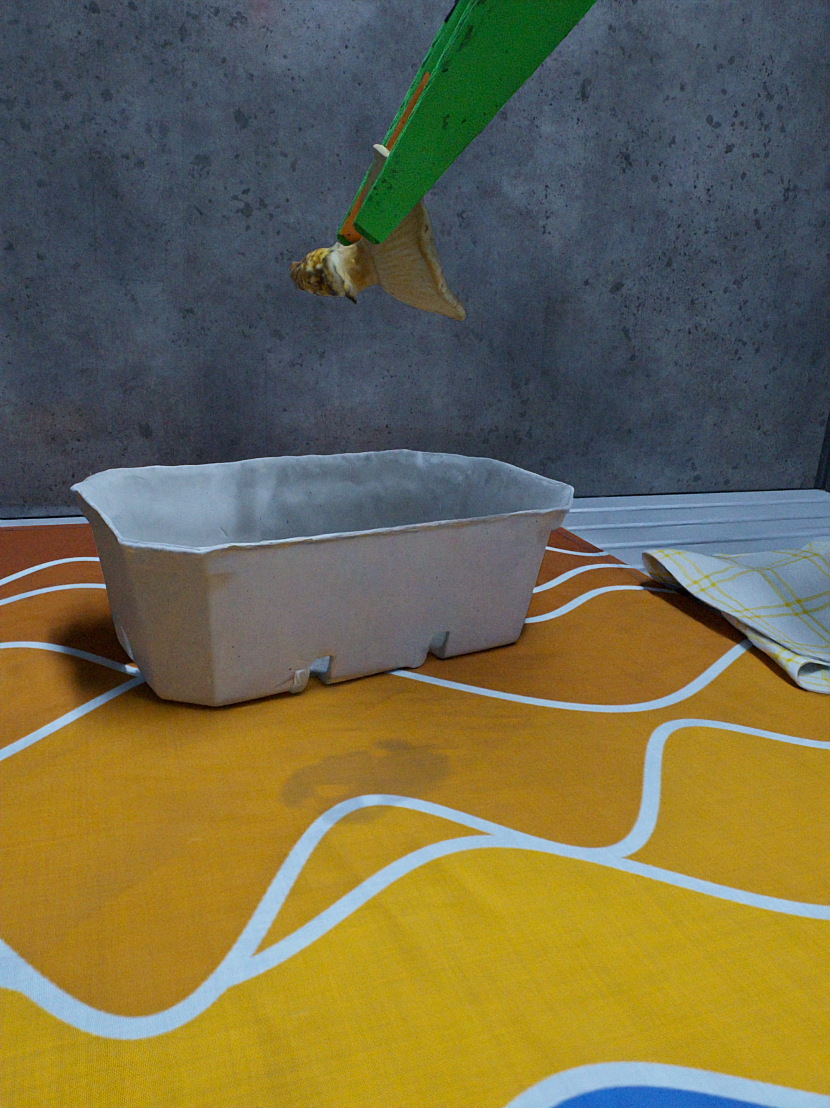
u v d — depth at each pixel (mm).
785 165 610
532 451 610
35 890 208
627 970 195
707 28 559
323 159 501
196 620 279
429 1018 179
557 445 615
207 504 367
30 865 217
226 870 219
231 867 220
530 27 232
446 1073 167
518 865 228
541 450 612
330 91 491
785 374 667
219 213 491
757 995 190
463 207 539
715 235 608
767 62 581
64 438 499
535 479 380
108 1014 175
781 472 696
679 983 192
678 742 295
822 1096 167
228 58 468
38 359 481
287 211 503
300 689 310
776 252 630
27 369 481
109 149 462
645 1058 173
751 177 604
